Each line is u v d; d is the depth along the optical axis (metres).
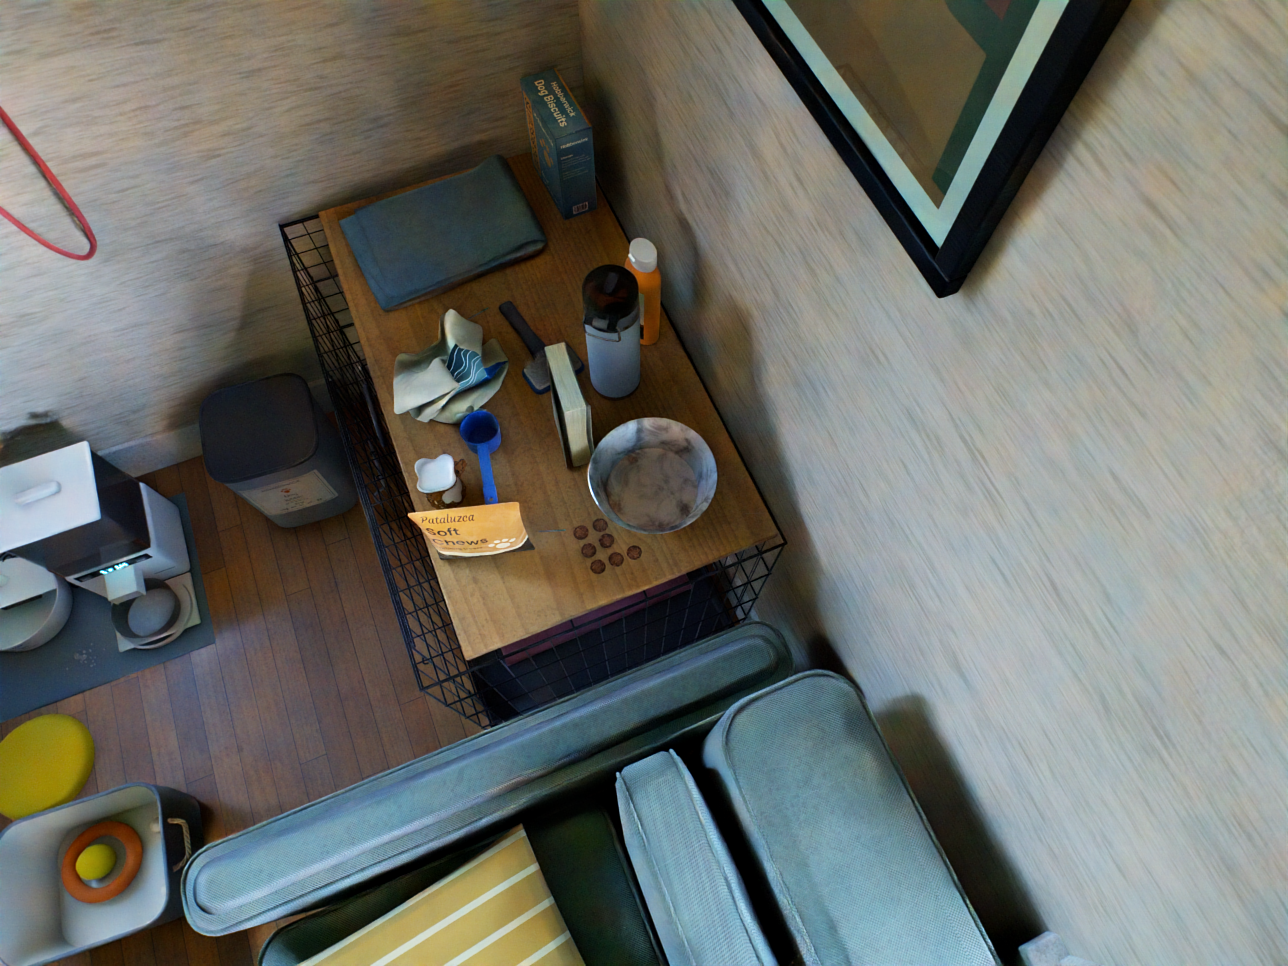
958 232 0.574
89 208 1.275
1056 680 0.709
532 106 1.292
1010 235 0.561
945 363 0.696
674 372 1.303
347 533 1.861
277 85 1.226
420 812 1.074
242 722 1.680
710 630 1.784
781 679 1.179
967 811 1.006
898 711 1.109
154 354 1.603
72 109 1.133
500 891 1.075
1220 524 0.480
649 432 1.213
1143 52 0.417
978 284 0.614
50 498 1.491
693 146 1.064
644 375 1.299
